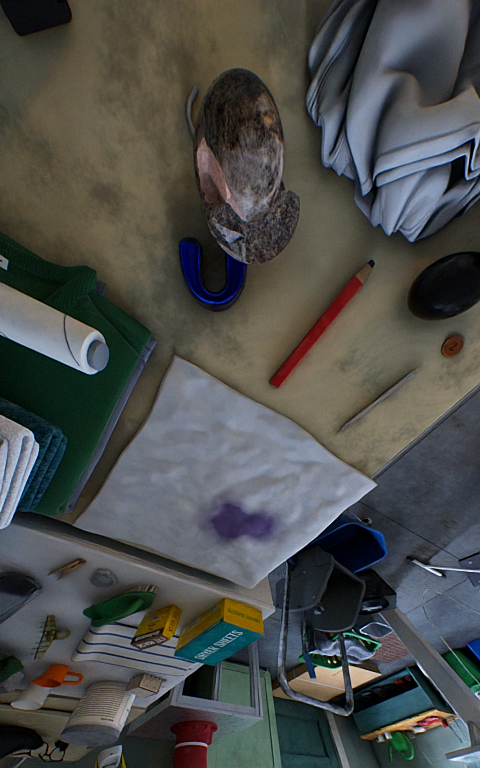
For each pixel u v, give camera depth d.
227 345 0.294
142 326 0.258
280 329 0.288
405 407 0.344
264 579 0.668
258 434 0.353
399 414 0.349
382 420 0.352
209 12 0.182
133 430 0.342
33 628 0.554
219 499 0.408
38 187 0.222
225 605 0.507
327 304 0.278
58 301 0.245
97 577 0.477
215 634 0.488
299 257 0.256
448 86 0.188
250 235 0.217
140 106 0.202
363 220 0.244
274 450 0.366
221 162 0.178
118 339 0.263
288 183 0.228
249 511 0.425
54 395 0.289
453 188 0.217
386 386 0.328
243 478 0.389
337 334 0.294
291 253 0.254
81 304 0.248
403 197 0.215
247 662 2.321
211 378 0.310
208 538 0.449
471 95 0.181
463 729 2.234
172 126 0.208
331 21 0.178
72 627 0.560
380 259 0.260
